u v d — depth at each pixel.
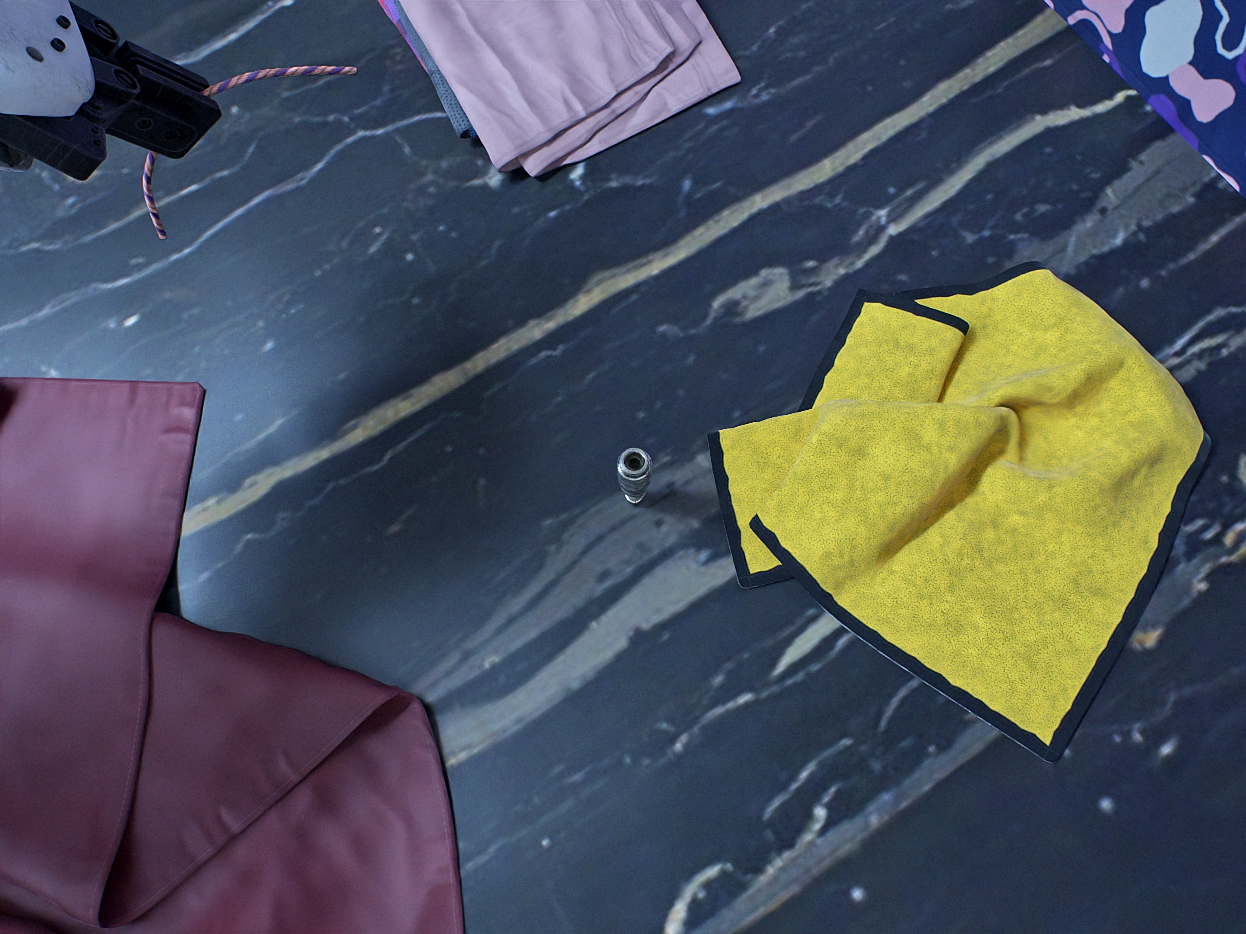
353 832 0.476
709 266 0.573
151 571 0.514
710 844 0.474
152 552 0.520
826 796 0.480
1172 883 0.466
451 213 0.587
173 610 0.513
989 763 0.484
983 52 0.619
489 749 0.489
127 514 0.528
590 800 0.481
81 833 0.468
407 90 0.615
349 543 0.523
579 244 0.579
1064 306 0.539
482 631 0.508
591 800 0.481
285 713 0.486
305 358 0.558
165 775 0.483
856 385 0.540
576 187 0.591
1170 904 0.463
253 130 0.607
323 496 0.532
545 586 0.515
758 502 0.518
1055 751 0.483
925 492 0.503
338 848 0.473
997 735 0.488
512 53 0.592
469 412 0.546
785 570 0.513
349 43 0.627
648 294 0.568
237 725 0.487
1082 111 0.604
